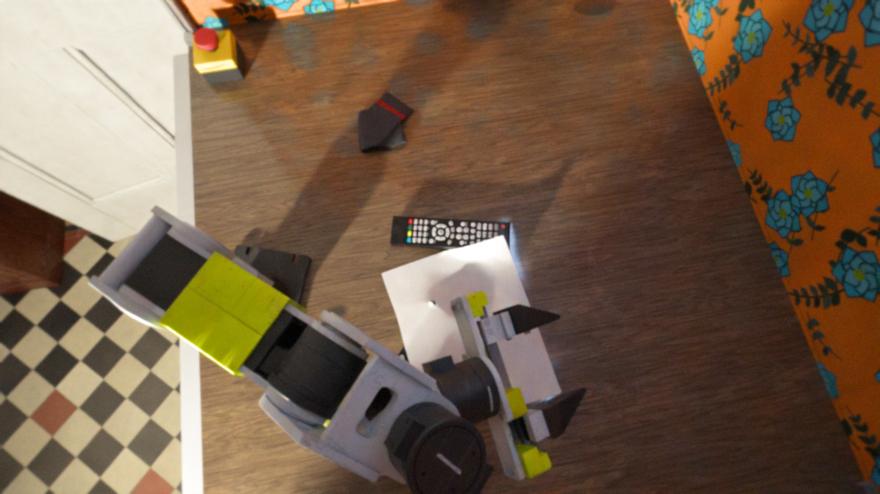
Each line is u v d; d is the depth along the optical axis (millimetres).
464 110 875
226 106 875
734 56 800
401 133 846
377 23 931
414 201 821
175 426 1556
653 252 796
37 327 1648
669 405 724
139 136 1327
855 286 651
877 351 637
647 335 755
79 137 1268
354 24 930
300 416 327
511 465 403
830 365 719
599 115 873
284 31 924
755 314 766
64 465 1520
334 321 339
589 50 915
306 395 324
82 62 1072
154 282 365
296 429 304
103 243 1738
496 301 770
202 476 693
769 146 759
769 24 716
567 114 873
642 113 874
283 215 812
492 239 762
